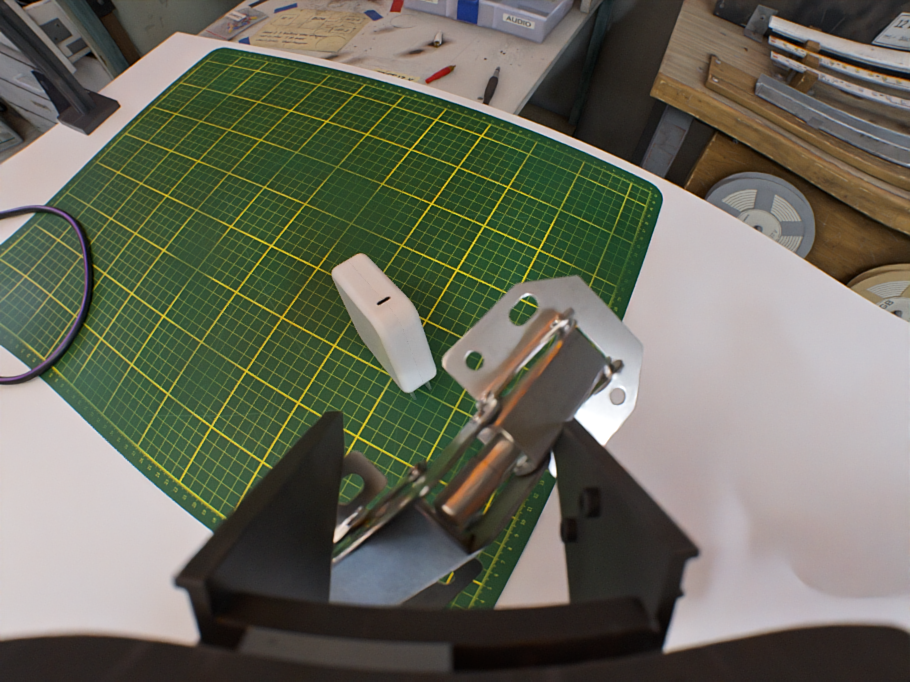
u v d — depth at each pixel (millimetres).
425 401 341
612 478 78
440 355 355
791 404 351
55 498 292
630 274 391
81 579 271
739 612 282
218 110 464
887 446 337
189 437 320
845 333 383
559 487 115
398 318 270
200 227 396
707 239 416
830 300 398
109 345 346
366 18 676
